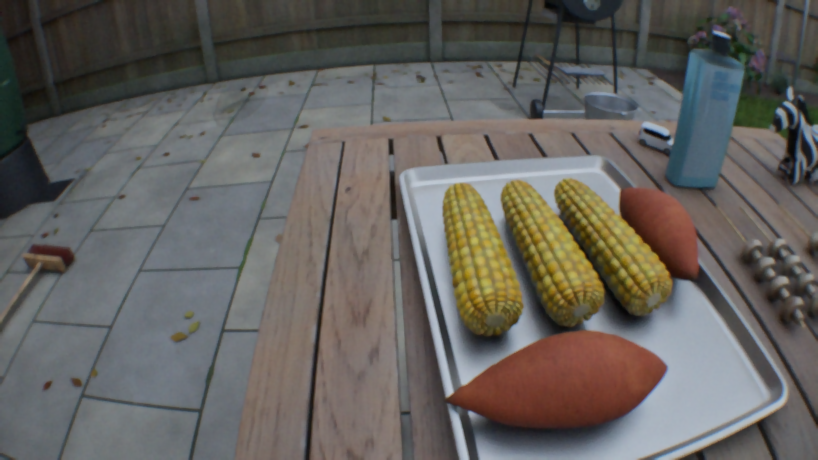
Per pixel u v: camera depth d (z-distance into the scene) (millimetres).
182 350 1232
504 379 254
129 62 3308
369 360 327
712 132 458
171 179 2116
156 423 1013
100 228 1783
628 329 333
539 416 242
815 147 467
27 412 955
